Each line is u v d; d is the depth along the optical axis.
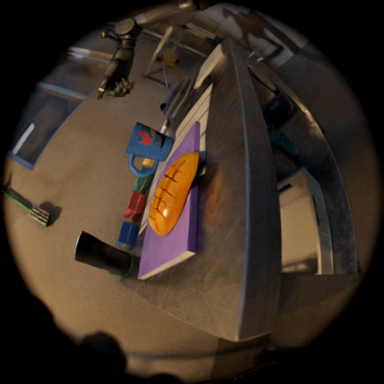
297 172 0.588
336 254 0.445
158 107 0.924
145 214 0.436
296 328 0.572
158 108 0.920
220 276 0.107
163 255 0.188
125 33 0.308
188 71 1.321
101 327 0.388
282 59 1.468
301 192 0.679
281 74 1.521
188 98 0.623
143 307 0.502
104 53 0.912
